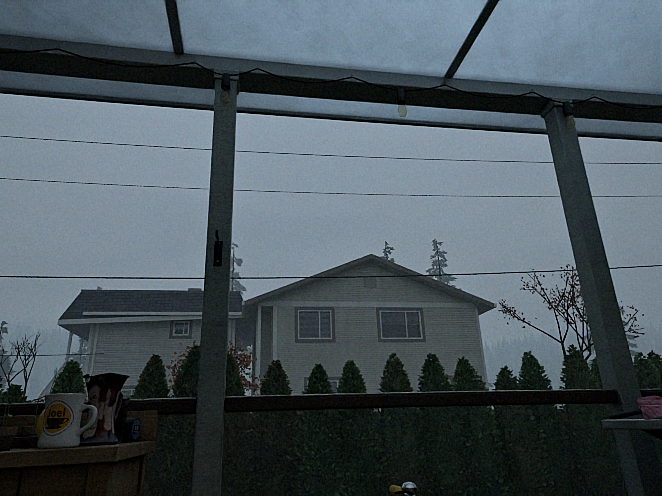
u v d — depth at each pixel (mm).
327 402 1714
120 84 2278
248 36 2021
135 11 1889
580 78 2345
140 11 1889
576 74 2316
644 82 2393
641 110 2490
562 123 2318
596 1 1920
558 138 2308
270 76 2149
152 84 2283
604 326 1986
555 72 2297
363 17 1946
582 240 2123
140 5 1863
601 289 2041
